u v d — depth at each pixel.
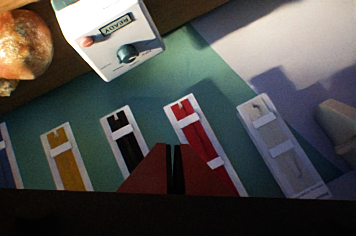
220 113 0.619
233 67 0.647
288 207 0.070
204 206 0.069
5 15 0.484
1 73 0.499
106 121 0.572
